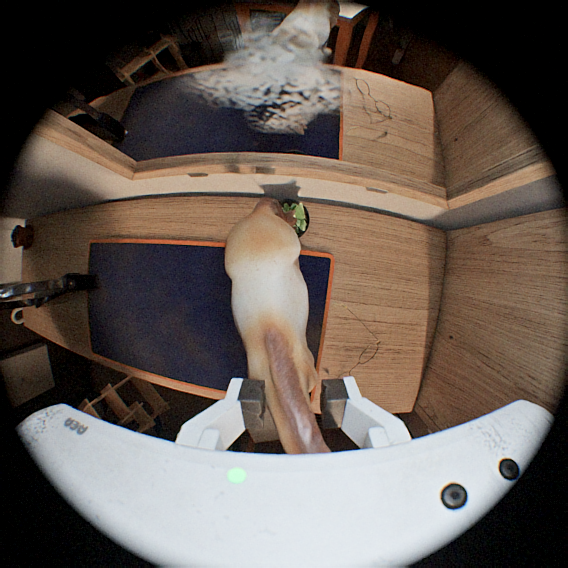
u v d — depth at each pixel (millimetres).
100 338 412
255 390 88
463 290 308
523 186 127
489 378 213
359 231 369
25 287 203
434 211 307
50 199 308
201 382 406
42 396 879
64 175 215
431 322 378
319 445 76
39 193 254
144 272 389
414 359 387
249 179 313
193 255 381
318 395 402
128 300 397
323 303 380
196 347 399
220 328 392
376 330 385
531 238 157
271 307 124
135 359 410
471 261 289
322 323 383
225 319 390
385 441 56
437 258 365
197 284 386
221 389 405
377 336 386
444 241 361
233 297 136
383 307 380
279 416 89
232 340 394
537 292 149
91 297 402
